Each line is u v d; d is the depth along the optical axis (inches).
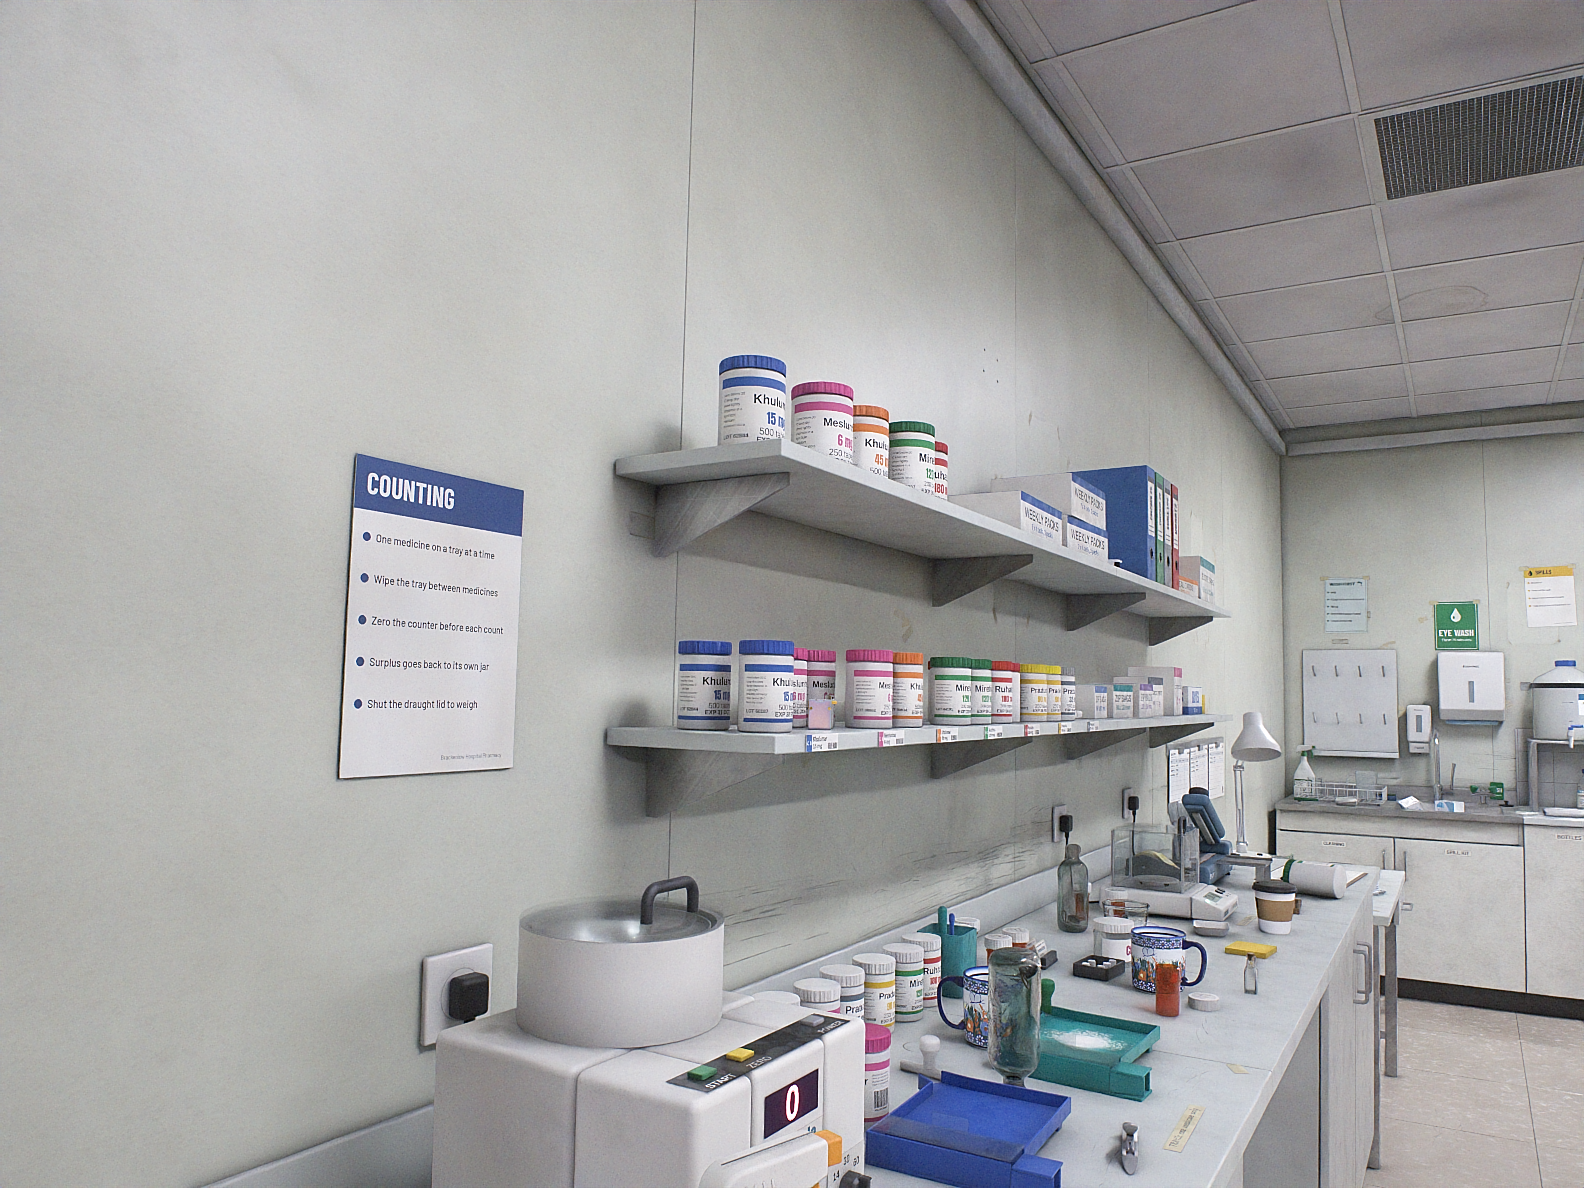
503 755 44.78
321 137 38.38
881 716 55.67
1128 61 100.53
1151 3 91.76
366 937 39.08
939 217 84.43
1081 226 116.51
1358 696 224.95
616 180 52.03
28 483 30.07
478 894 43.59
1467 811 207.43
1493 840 190.23
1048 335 105.84
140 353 32.83
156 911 32.74
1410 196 124.99
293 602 37.06
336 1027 37.88
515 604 45.60
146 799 32.62
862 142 73.83
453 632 42.76
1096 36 96.77
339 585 38.62
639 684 52.47
